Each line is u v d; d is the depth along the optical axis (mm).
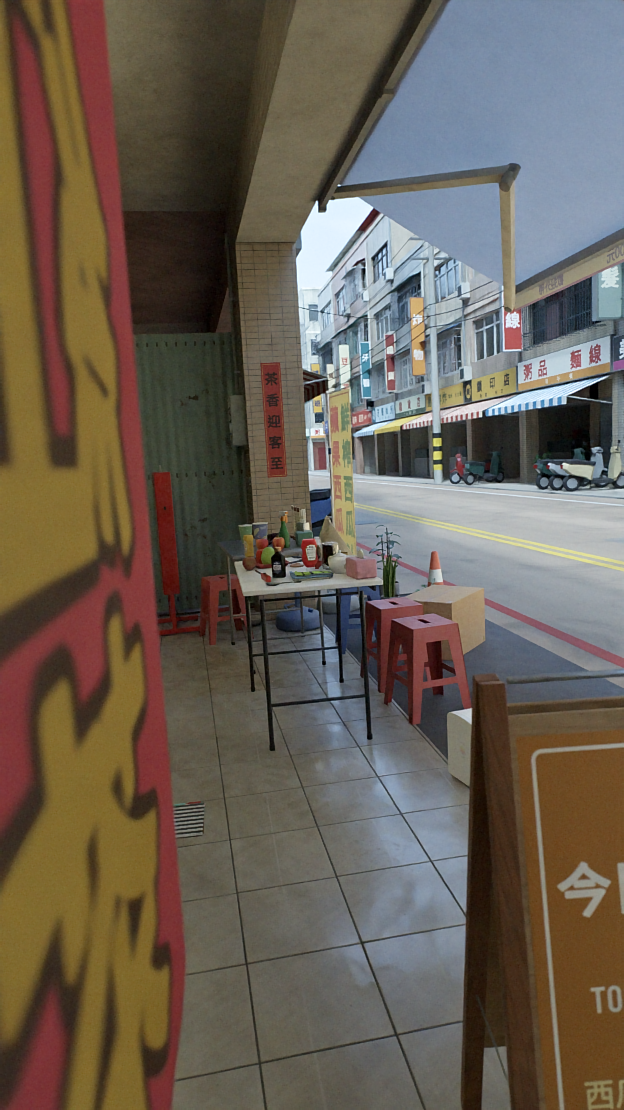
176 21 3178
